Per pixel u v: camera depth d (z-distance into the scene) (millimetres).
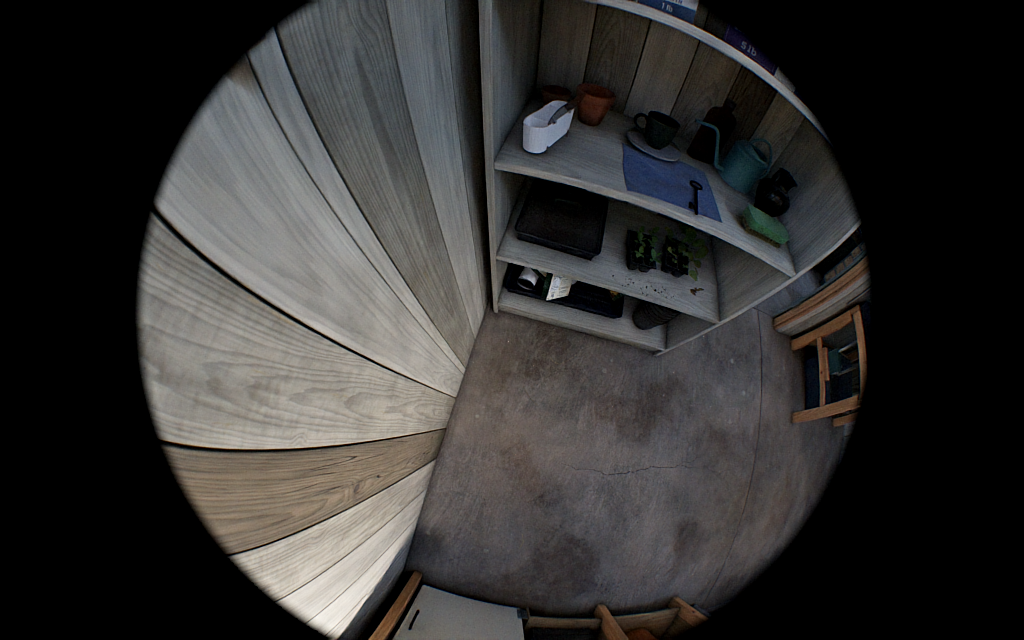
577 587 802
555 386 1177
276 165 141
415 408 633
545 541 909
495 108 407
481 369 1203
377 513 492
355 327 319
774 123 396
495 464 1046
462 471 1031
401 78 231
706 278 833
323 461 284
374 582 494
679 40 355
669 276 830
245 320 153
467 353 1138
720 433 1064
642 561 836
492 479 1020
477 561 867
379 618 534
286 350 206
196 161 71
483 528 933
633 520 930
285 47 84
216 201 101
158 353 70
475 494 993
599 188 494
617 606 729
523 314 1276
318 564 249
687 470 1007
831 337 1005
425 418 742
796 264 434
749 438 1037
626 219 919
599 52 487
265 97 99
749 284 638
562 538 913
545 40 497
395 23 165
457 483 1010
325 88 147
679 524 898
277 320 189
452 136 417
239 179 113
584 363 1218
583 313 1183
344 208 239
